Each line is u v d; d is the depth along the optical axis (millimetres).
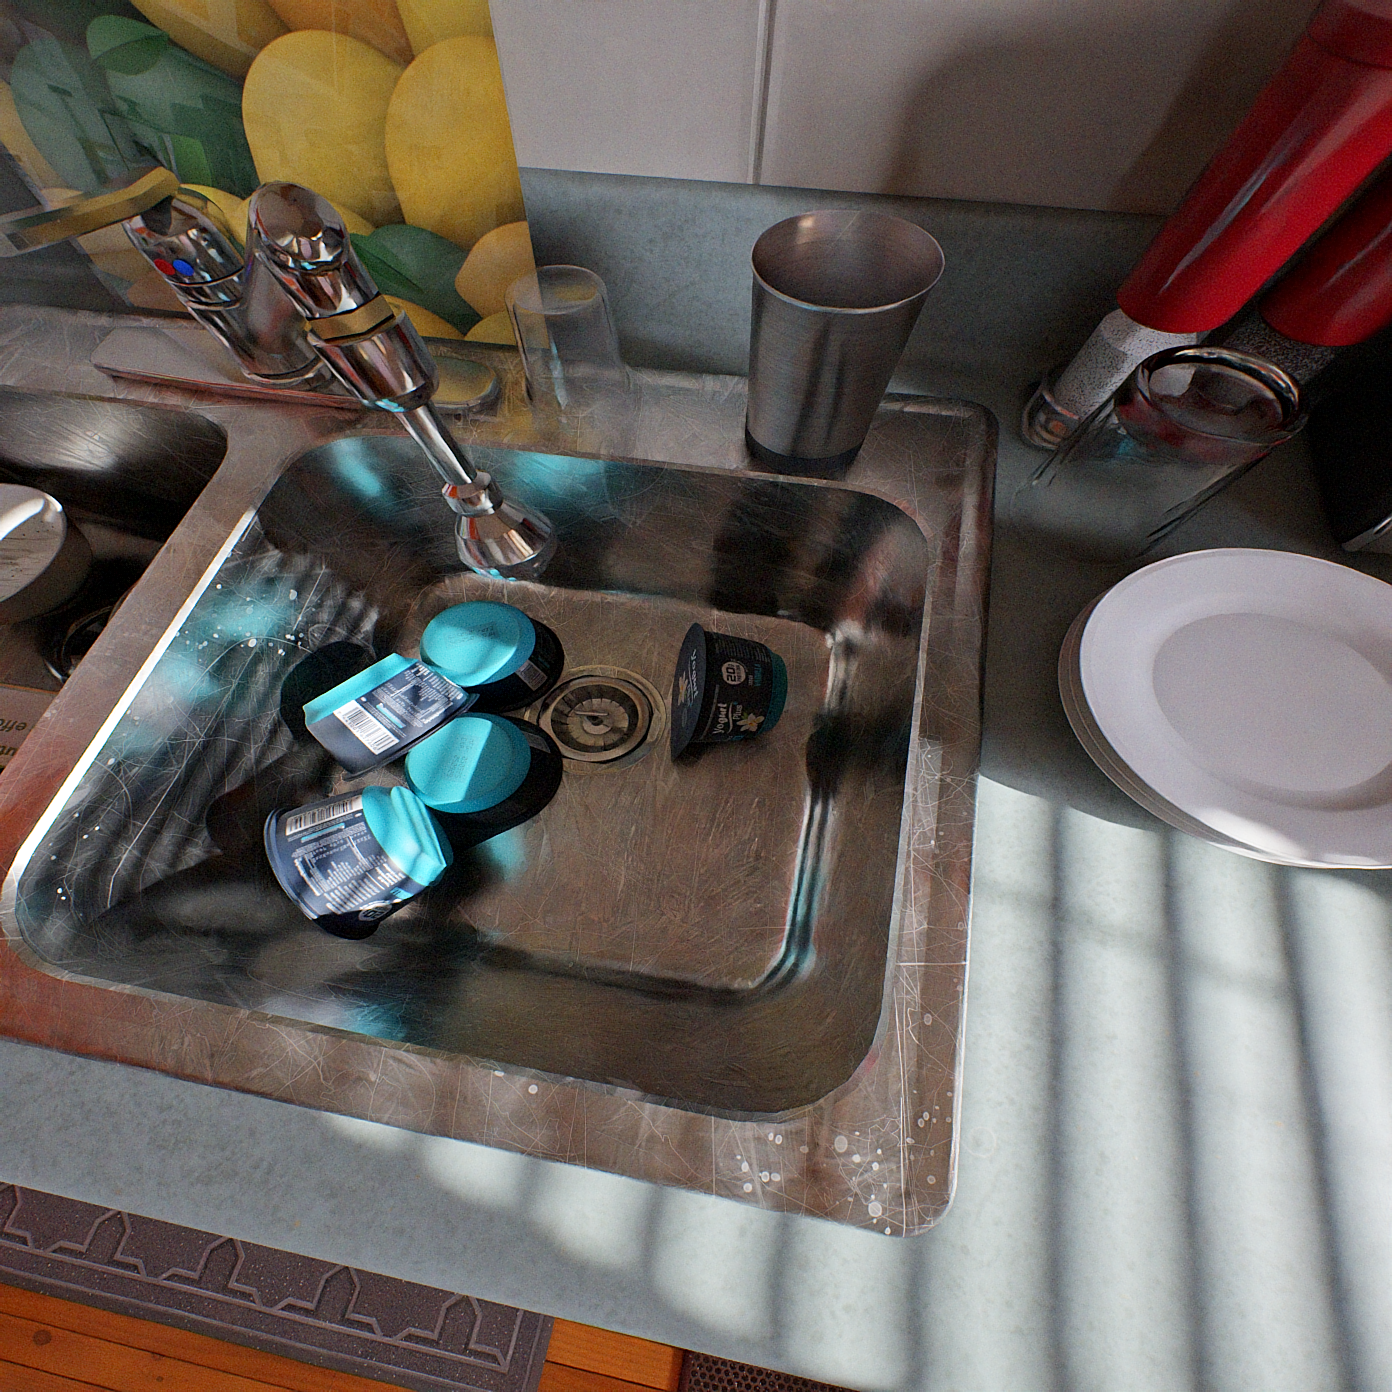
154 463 445
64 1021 240
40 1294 841
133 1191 220
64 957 261
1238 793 242
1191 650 272
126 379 388
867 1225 209
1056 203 308
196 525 340
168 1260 849
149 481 471
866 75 273
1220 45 245
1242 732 257
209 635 334
